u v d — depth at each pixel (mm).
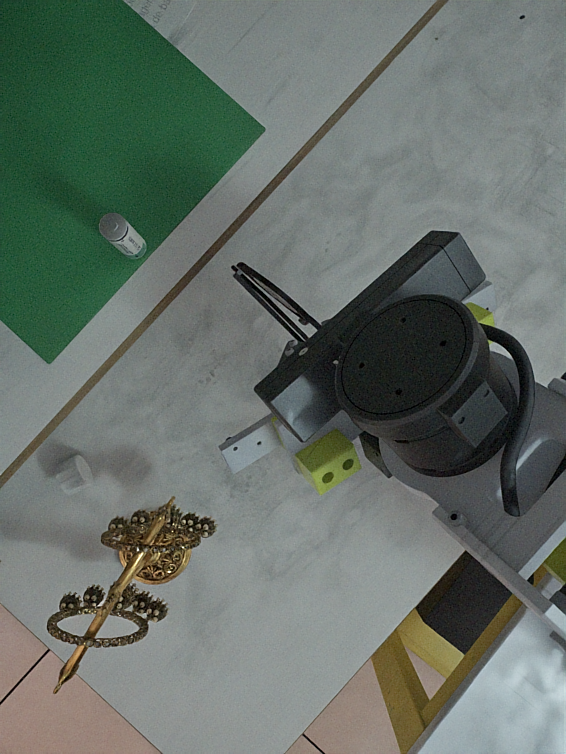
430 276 324
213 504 624
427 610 1042
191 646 620
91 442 626
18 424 398
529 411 254
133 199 399
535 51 641
